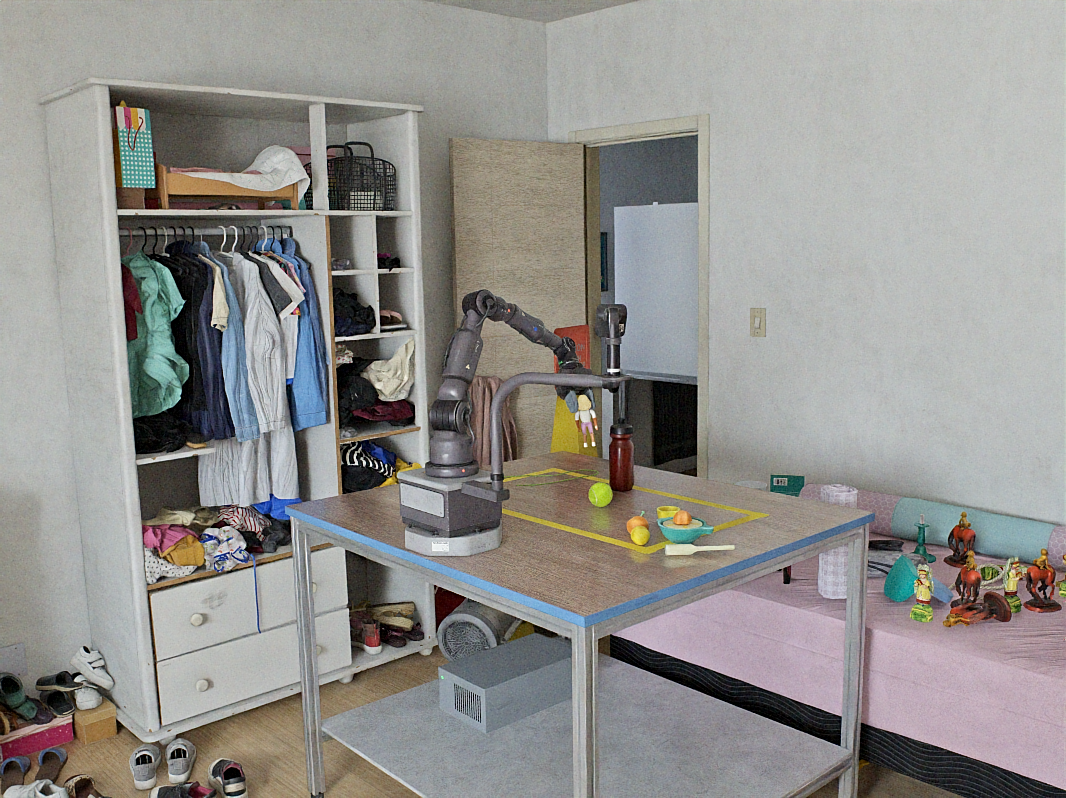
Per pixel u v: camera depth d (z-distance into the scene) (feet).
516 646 10.507
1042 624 9.092
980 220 11.239
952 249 11.518
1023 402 11.129
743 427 13.973
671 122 14.200
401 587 13.766
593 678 6.634
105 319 10.172
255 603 11.467
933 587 9.225
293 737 11.123
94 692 11.180
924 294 11.832
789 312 13.216
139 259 10.655
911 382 12.084
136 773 9.999
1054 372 10.844
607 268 25.576
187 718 11.064
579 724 6.701
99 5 11.168
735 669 10.446
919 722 8.961
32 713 10.624
